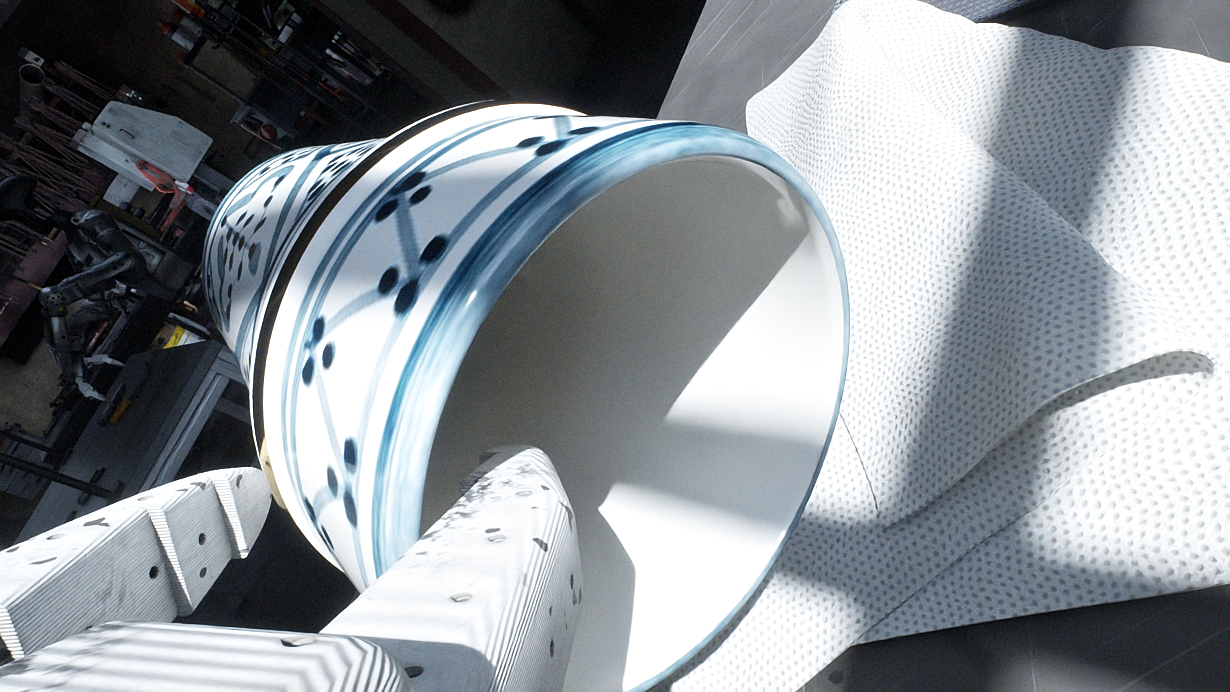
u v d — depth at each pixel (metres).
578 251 0.149
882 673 0.149
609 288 0.149
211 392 1.651
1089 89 0.170
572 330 0.157
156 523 0.086
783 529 0.122
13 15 7.072
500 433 0.156
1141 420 0.133
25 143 6.219
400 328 0.073
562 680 0.069
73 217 2.071
